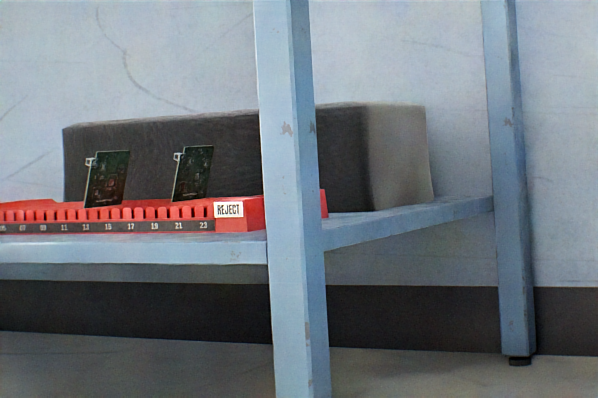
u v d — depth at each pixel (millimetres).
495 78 1527
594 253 1550
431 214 1344
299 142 992
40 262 1145
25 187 2076
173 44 1906
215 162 1452
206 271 1874
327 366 1010
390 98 1705
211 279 1869
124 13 1959
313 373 986
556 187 1577
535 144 1592
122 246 1091
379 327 1709
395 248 1701
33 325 2062
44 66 2052
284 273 994
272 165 1000
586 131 1555
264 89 1004
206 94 1873
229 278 1851
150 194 1504
